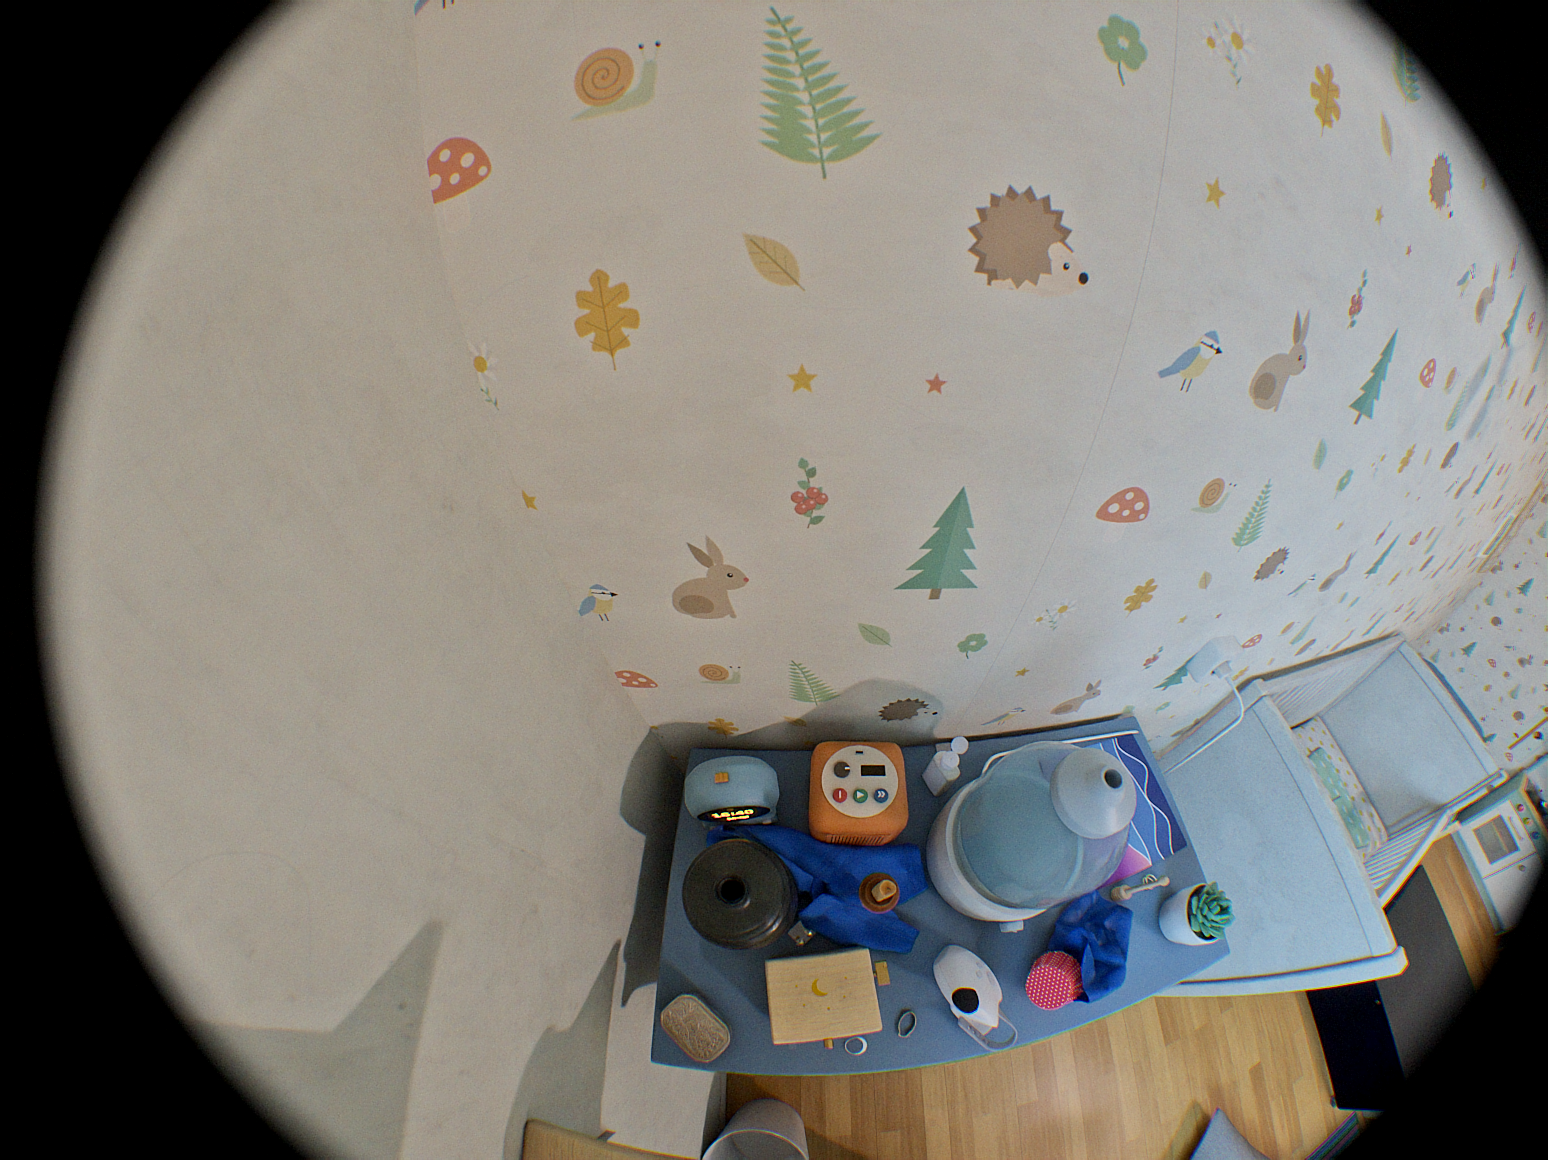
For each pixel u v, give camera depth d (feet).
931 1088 1.762
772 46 0.362
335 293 0.316
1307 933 0.880
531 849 0.831
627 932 1.231
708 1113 1.362
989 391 0.810
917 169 0.519
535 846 0.851
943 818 1.363
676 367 0.766
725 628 1.318
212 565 0.192
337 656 0.400
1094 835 0.777
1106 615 1.342
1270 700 1.720
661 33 0.323
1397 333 0.458
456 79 0.282
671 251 0.609
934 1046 0.853
